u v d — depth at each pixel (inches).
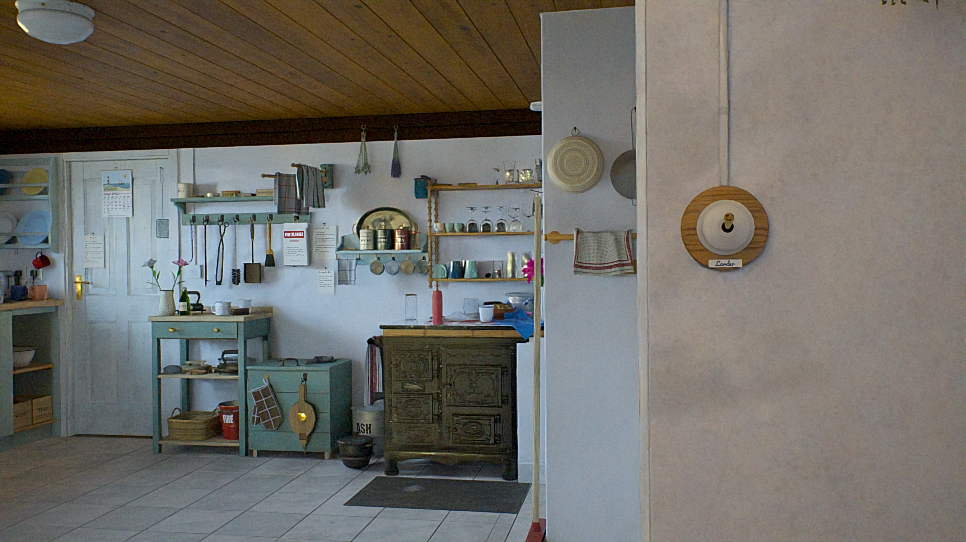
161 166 203.91
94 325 208.40
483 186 179.94
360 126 193.29
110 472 172.23
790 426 30.42
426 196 186.22
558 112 113.06
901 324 29.66
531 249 185.42
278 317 197.19
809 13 30.13
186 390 199.63
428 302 190.15
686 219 30.54
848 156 29.95
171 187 201.45
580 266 109.79
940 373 29.44
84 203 208.20
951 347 29.36
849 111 29.92
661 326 31.27
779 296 30.42
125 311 206.31
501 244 186.67
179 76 150.76
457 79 155.16
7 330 190.83
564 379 113.48
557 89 113.05
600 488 112.71
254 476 167.33
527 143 185.28
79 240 208.46
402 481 161.78
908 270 29.60
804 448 30.34
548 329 113.80
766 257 30.51
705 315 30.94
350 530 133.46
